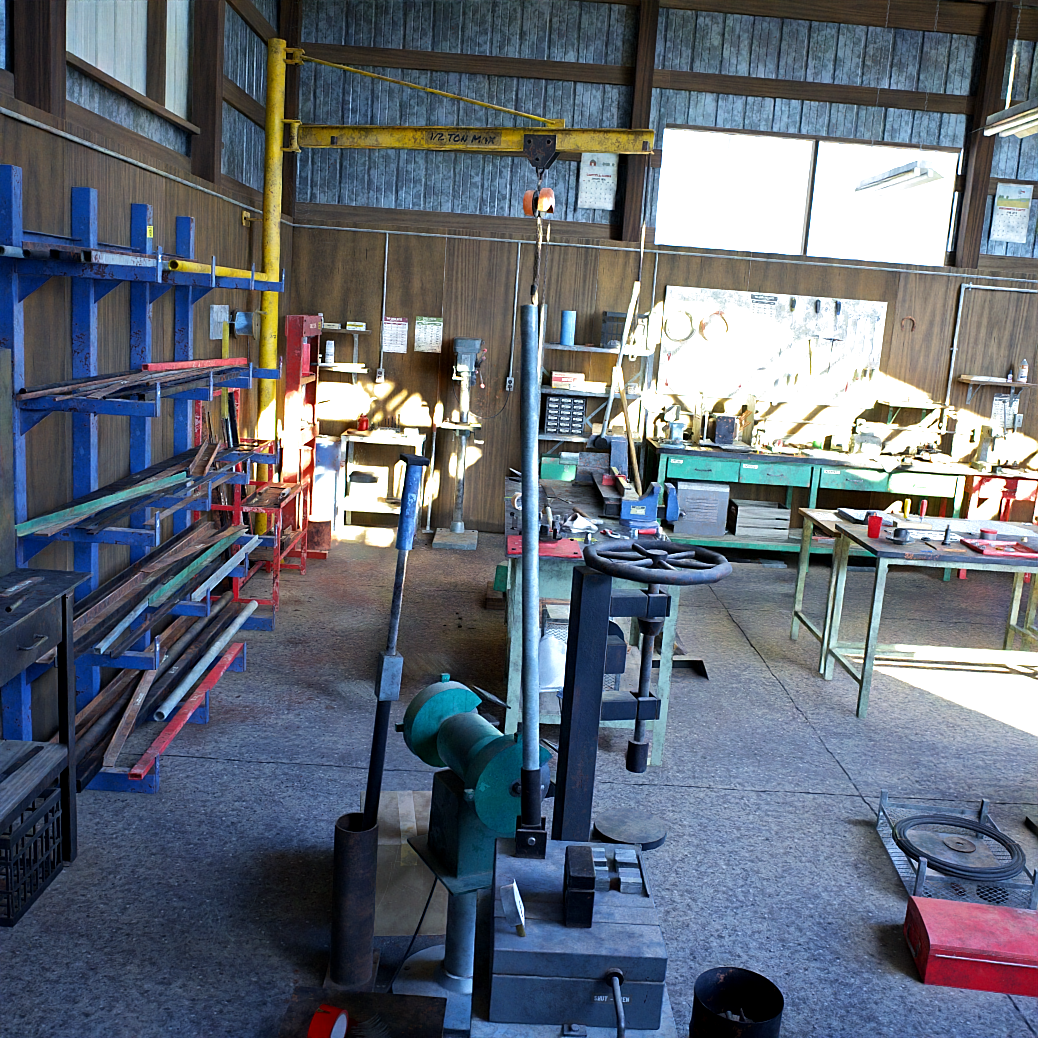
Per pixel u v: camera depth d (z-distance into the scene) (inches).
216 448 213.86
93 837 138.05
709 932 126.65
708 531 322.91
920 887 135.52
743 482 315.77
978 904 126.45
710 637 247.12
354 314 330.90
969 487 329.62
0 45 150.40
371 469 340.28
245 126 289.74
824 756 182.09
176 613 173.23
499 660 220.43
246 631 227.32
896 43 325.21
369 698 194.14
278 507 239.75
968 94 328.42
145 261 154.40
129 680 185.63
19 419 141.42
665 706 171.40
